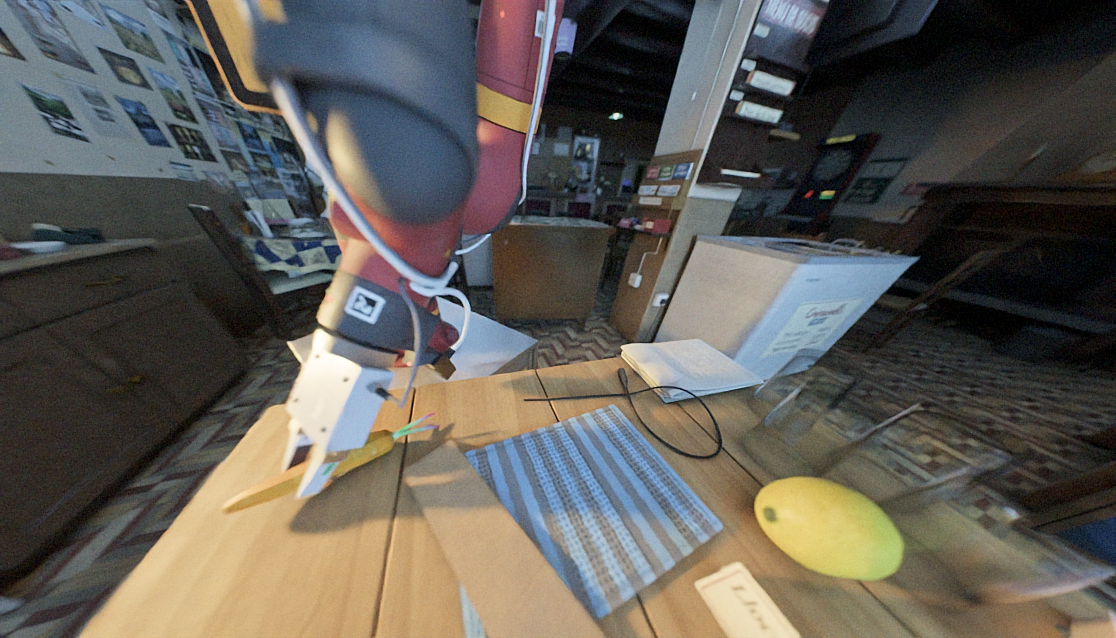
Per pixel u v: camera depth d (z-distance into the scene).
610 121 5.429
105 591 0.618
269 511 0.209
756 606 0.150
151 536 0.727
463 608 0.164
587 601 0.170
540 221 1.519
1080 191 1.825
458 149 0.117
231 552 0.183
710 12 1.028
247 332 1.773
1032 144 2.039
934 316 2.631
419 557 0.189
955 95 2.574
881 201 3.183
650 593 0.177
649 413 0.333
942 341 2.247
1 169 0.818
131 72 1.215
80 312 0.771
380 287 0.196
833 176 3.499
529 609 0.161
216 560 0.179
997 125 2.382
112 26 1.149
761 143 1.183
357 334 0.194
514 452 0.270
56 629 0.556
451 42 0.099
